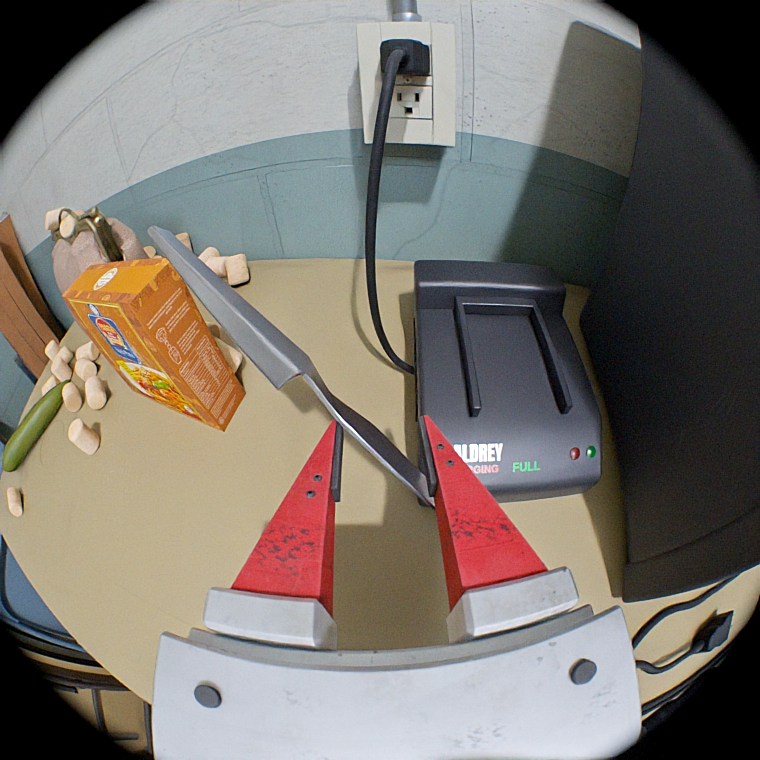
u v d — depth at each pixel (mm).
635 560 123
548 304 208
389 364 251
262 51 147
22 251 322
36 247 323
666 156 83
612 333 190
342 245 336
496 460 162
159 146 224
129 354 173
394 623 144
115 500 185
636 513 136
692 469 94
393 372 246
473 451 164
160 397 221
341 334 273
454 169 243
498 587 58
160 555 163
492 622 50
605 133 161
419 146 230
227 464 207
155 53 110
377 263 335
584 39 80
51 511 168
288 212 306
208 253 339
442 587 155
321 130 226
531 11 76
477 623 51
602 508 169
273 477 201
